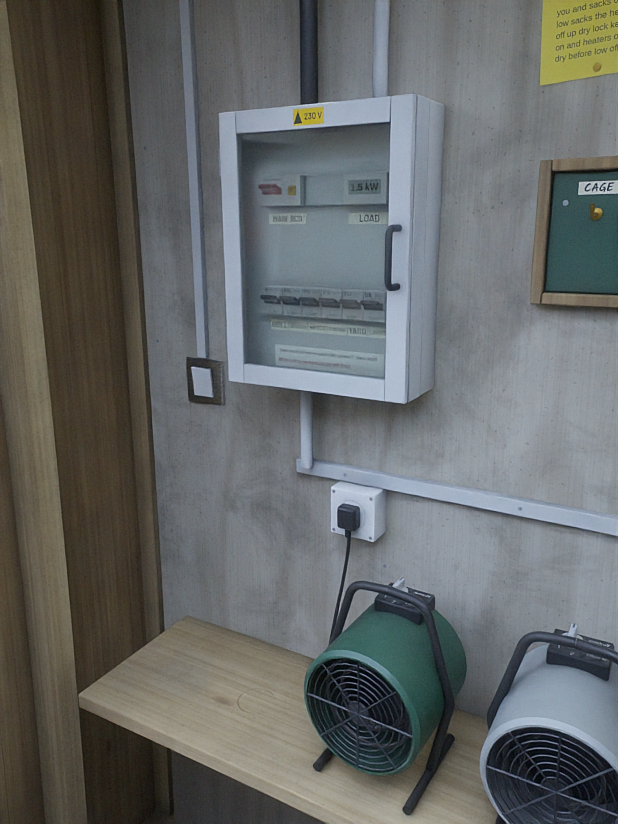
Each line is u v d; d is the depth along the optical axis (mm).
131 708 1251
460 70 1013
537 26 953
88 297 1376
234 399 1348
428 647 1062
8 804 1367
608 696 936
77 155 1316
